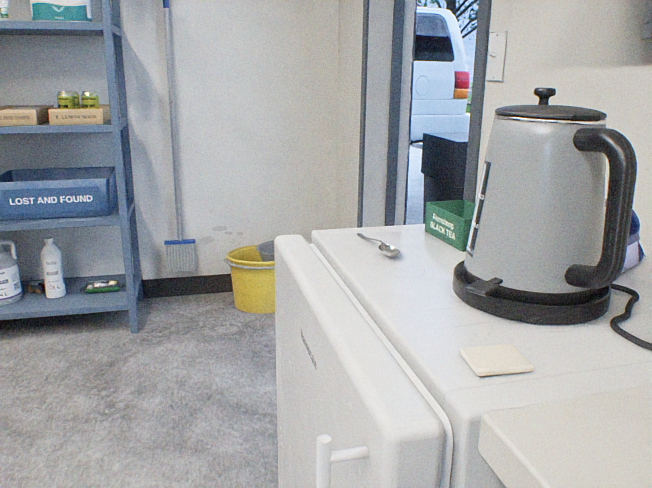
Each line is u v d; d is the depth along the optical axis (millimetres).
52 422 1802
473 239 645
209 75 2595
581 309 588
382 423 435
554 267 585
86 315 2602
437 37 5570
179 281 2830
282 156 2789
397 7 2257
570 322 589
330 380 587
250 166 2762
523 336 565
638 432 330
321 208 2917
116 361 2195
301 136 2785
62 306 2354
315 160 2837
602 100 1026
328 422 608
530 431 331
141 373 2112
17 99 2418
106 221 2273
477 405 445
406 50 2329
